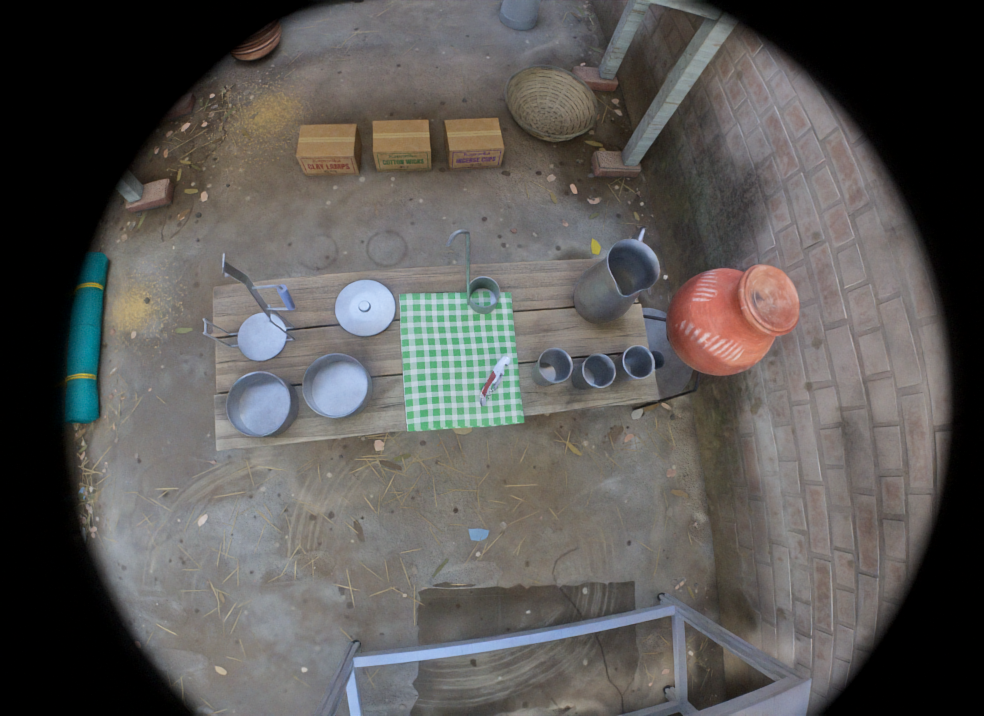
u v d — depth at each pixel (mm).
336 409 769
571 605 1513
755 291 903
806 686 825
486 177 1696
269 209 1527
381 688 1364
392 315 813
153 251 1426
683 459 1669
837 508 1034
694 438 1687
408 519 1464
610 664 1505
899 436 833
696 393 1666
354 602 1394
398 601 1420
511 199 1700
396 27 1740
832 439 1039
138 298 1394
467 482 1516
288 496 1406
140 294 1398
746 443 1400
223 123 1538
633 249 747
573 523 1561
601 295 771
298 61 1634
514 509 1530
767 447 1299
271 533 1378
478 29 1811
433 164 1665
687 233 1584
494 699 1419
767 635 1324
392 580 1426
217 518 1352
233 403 715
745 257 1297
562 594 1514
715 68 1232
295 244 1526
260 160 1546
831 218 946
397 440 1495
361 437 1473
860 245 878
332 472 1442
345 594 1393
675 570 1602
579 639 1500
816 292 1041
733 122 1220
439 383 817
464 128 1570
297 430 763
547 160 1757
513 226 1684
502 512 1522
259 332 770
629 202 1792
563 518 1557
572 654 1487
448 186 1662
